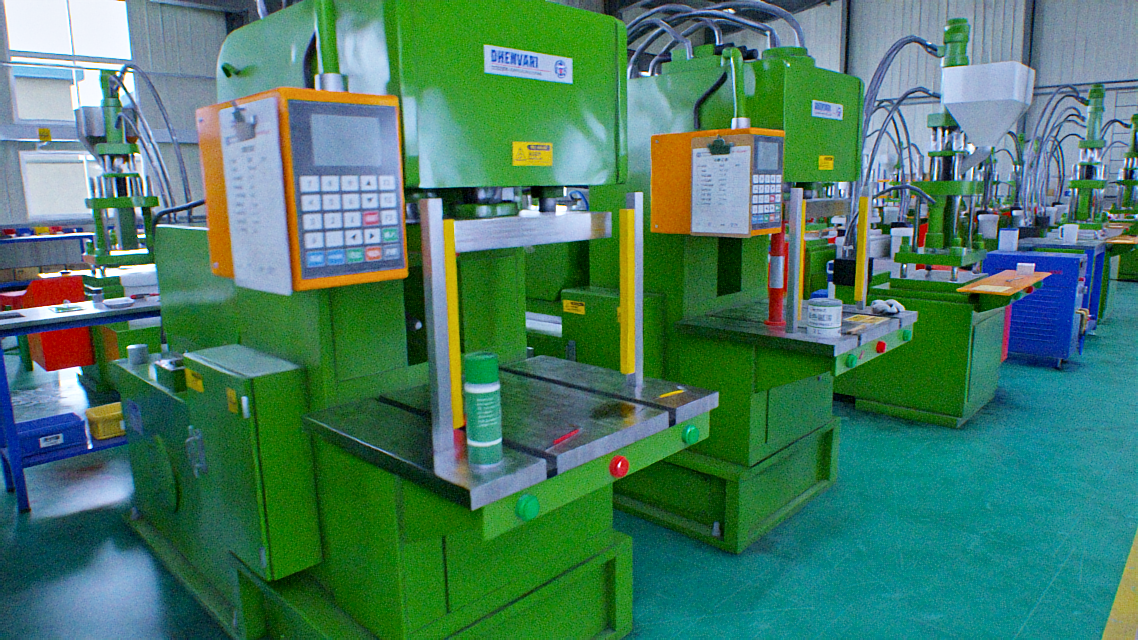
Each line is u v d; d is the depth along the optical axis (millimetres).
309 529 1838
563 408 1706
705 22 2874
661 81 2702
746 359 2599
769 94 2411
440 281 1381
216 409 1837
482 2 1453
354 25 1409
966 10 17904
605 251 3021
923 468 3419
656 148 2474
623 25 1759
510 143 1552
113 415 3377
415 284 2148
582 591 2068
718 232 2326
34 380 5355
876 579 2469
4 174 10461
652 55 19941
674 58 2879
